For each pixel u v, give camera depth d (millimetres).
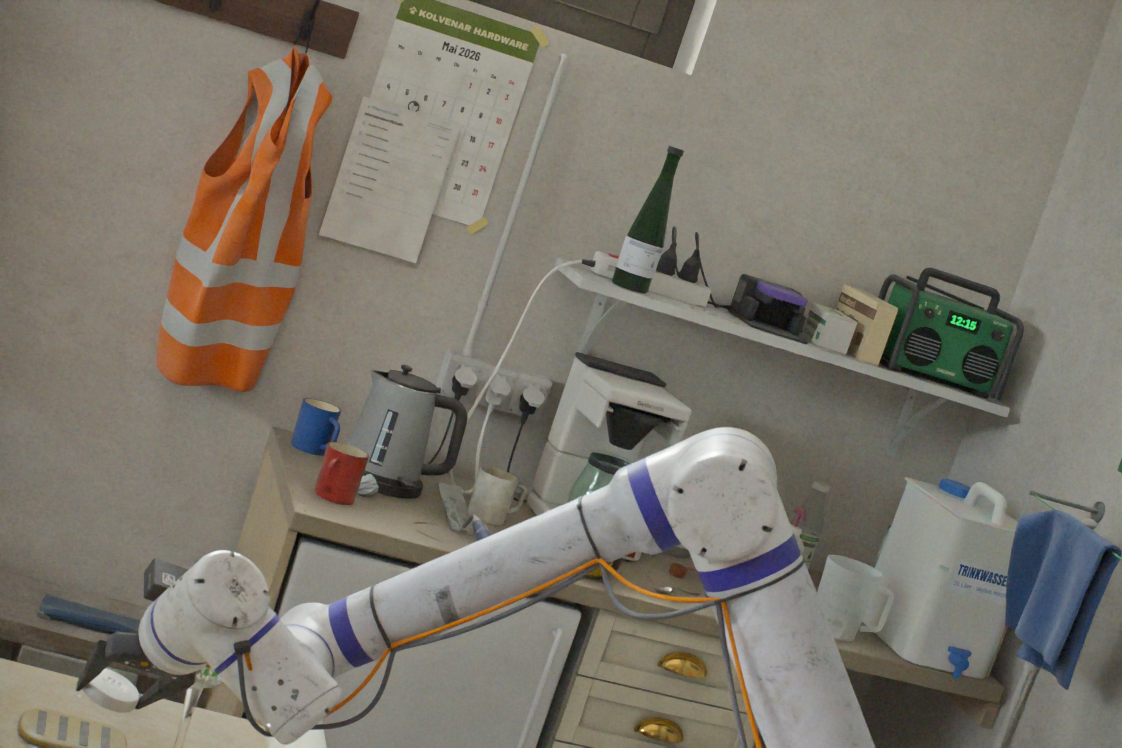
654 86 4028
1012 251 4309
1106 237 4013
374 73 3883
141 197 3827
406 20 3871
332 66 3860
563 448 3949
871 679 4473
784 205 4155
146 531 3985
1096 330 3954
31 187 3769
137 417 3927
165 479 3970
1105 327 3923
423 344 4037
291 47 3831
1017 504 4069
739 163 4110
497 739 3630
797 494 4318
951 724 4068
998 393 4123
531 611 3586
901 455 4358
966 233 4272
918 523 3910
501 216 4014
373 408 3765
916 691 4256
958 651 3783
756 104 4089
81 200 3799
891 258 4242
